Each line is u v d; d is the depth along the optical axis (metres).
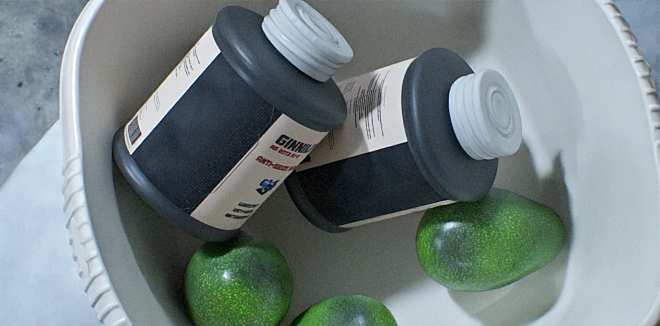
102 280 0.578
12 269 0.739
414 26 0.767
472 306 0.725
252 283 0.635
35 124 1.703
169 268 0.685
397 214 0.676
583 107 0.667
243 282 0.634
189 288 0.651
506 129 0.645
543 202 0.737
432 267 0.677
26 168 0.756
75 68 0.613
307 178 0.669
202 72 0.605
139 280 0.621
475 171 0.651
